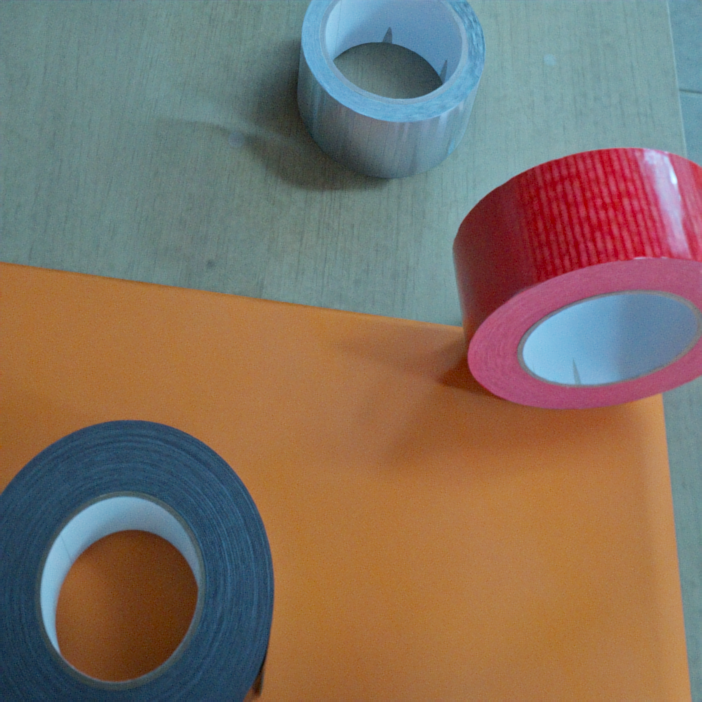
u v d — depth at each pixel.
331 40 0.623
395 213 0.585
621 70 0.642
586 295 0.443
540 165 0.460
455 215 0.585
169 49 0.645
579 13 0.666
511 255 0.451
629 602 0.476
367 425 0.516
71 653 0.460
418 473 0.505
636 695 0.455
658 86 0.636
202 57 0.642
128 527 0.485
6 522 0.448
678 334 0.486
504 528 0.492
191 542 0.444
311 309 0.551
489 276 0.460
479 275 0.467
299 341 0.540
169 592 0.474
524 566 0.483
